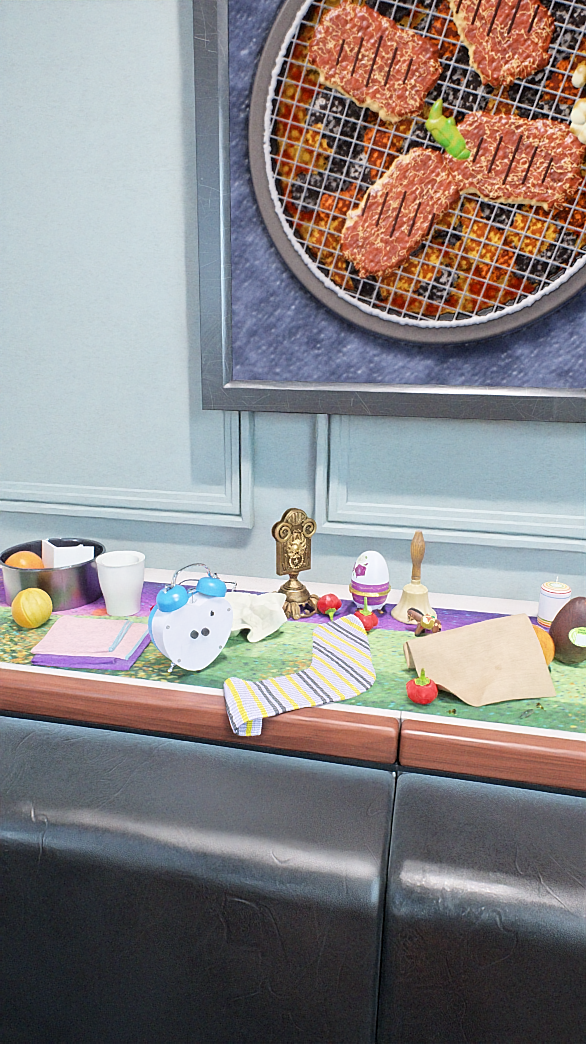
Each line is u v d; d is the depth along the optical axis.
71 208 1.280
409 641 0.975
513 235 1.069
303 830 0.748
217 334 1.195
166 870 0.729
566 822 0.760
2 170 1.290
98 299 1.315
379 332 1.151
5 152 1.280
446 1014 0.674
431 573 1.313
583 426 1.185
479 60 1.019
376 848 0.725
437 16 1.016
